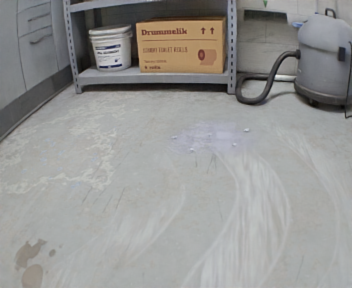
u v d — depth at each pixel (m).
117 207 0.734
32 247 0.595
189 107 1.287
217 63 1.371
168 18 1.465
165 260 0.580
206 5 1.559
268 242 0.604
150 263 0.574
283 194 0.744
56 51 1.432
